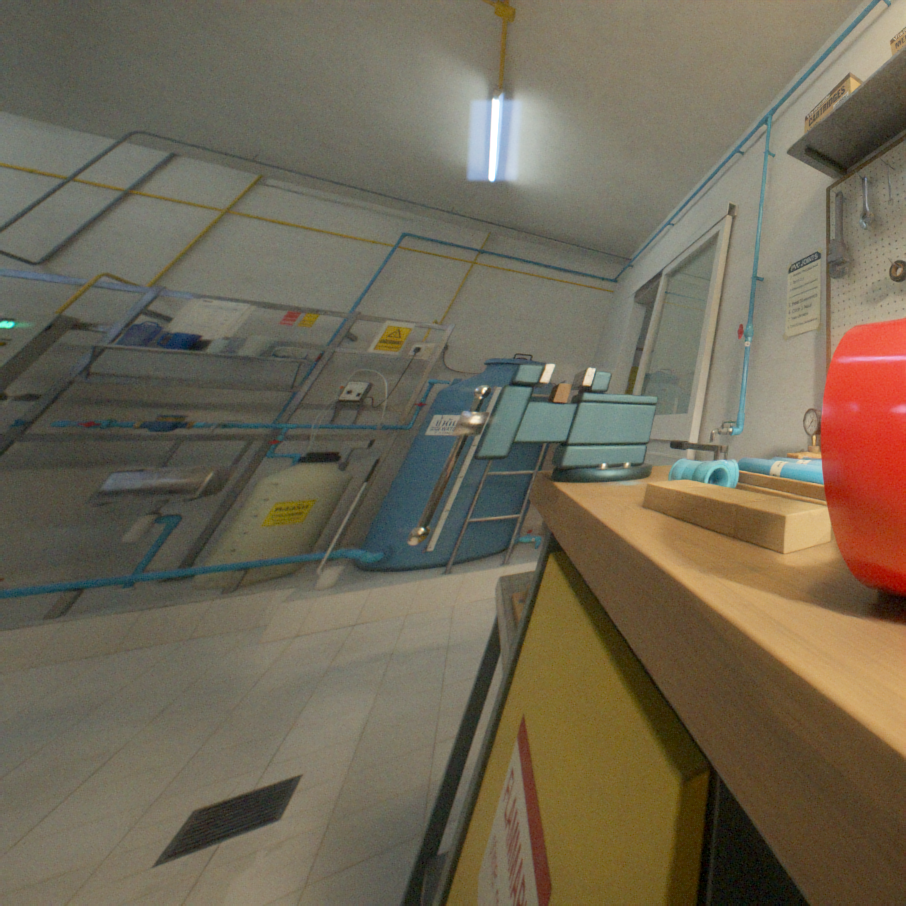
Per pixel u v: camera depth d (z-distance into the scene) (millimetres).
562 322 4130
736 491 325
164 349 2267
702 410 1666
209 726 1305
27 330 2051
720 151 2792
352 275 3259
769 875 208
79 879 865
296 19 1919
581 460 528
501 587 939
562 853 266
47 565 2098
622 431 573
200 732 1279
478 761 473
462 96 2355
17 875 871
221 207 2949
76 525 2184
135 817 1002
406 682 1541
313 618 1906
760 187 2021
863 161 1338
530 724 394
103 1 1849
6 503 2092
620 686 281
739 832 207
